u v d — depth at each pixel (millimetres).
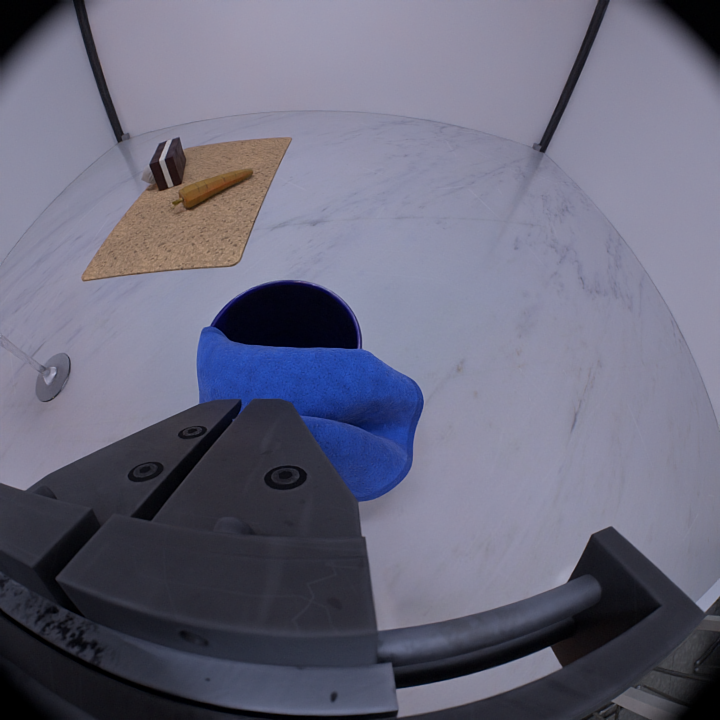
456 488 196
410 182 393
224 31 350
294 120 528
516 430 220
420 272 294
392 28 384
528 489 197
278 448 63
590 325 289
